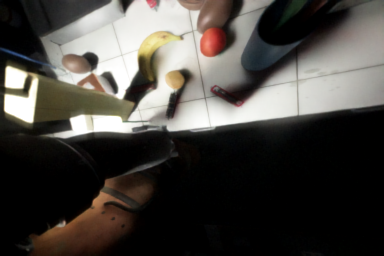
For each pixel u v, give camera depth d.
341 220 1.087
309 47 0.237
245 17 0.247
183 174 0.766
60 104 0.184
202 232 1.272
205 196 1.339
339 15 0.218
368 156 0.922
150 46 0.278
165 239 1.163
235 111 0.297
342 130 0.916
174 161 0.729
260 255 1.184
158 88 0.324
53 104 0.177
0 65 0.477
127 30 0.303
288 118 0.973
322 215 1.113
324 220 1.120
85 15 0.269
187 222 1.313
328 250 0.901
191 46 0.282
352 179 0.985
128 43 0.311
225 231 1.202
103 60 0.338
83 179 0.052
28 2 0.302
